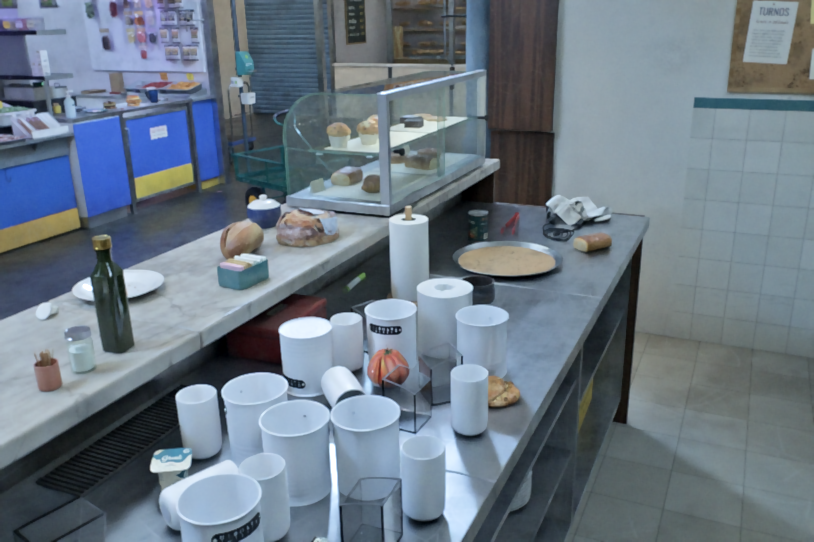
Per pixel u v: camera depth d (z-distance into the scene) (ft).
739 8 10.920
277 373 5.445
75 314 5.031
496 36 12.342
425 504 3.761
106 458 4.390
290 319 5.678
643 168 12.245
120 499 4.064
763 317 12.172
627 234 8.571
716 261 12.207
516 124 12.623
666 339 12.839
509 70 12.412
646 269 12.741
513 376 5.329
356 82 39.402
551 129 12.425
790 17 10.706
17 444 3.591
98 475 4.230
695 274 12.412
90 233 19.806
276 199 22.995
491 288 6.460
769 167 11.449
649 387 11.242
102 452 4.451
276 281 5.569
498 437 4.576
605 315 9.445
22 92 20.162
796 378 11.419
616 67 11.935
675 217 12.275
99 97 24.821
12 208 18.298
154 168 22.264
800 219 11.494
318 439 3.916
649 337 12.930
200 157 24.109
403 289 6.607
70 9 25.550
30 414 3.776
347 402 4.174
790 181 11.388
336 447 4.016
